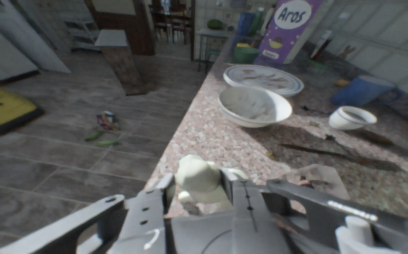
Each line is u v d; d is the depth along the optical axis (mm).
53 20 2278
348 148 261
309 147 254
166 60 2808
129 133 1249
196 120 283
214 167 111
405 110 372
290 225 66
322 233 54
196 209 162
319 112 349
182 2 5921
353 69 560
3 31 1585
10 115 1109
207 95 364
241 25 1099
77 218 56
